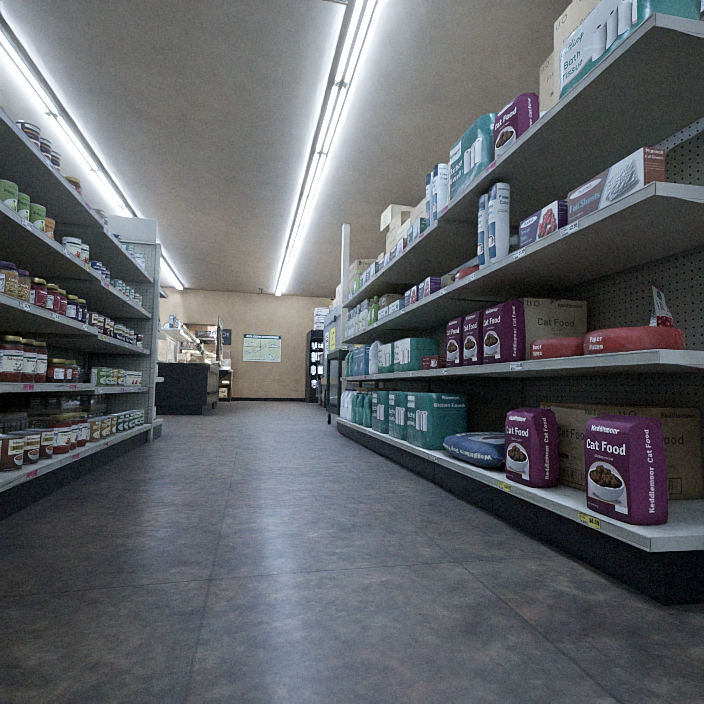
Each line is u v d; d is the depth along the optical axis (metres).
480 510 1.692
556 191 1.935
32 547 1.258
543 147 1.591
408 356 2.738
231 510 1.630
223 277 11.736
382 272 3.195
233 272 11.196
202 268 10.879
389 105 4.509
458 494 1.921
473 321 1.911
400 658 0.763
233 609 0.917
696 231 1.283
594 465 1.170
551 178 1.819
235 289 13.166
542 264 1.623
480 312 1.883
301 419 6.174
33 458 1.709
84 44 3.835
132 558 1.178
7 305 1.504
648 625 0.899
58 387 1.902
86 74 4.194
